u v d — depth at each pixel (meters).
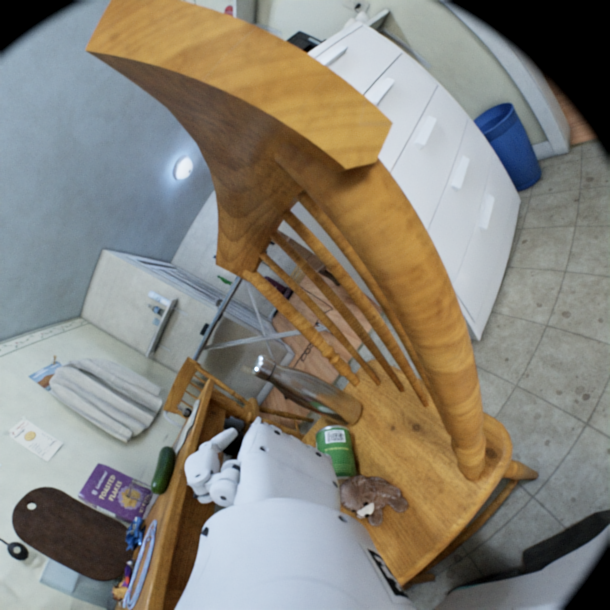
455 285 0.459
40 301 1.106
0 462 0.442
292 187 0.102
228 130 0.060
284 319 3.124
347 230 0.060
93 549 0.341
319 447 0.367
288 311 0.406
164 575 0.171
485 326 0.525
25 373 0.857
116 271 1.645
